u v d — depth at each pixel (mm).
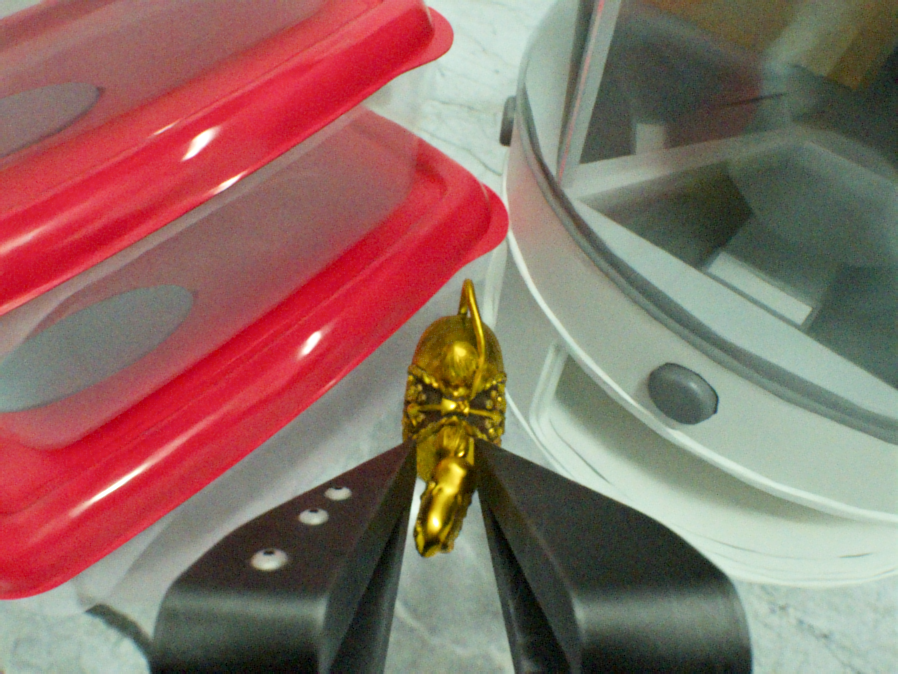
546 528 86
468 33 489
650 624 66
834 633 244
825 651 240
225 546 81
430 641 241
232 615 67
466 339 155
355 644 102
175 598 69
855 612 248
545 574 79
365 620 106
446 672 235
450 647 240
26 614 243
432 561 258
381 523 101
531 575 88
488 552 261
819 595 252
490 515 123
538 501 97
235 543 82
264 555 76
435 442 142
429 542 113
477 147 409
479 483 136
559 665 98
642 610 67
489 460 122
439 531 114
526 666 98
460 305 167
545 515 91
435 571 256
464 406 145
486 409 149
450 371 143
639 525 85
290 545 82
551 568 76
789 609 249
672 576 70
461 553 260
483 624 245
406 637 242
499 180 391
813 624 246
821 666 237
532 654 100
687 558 74
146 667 233
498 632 243
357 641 102
